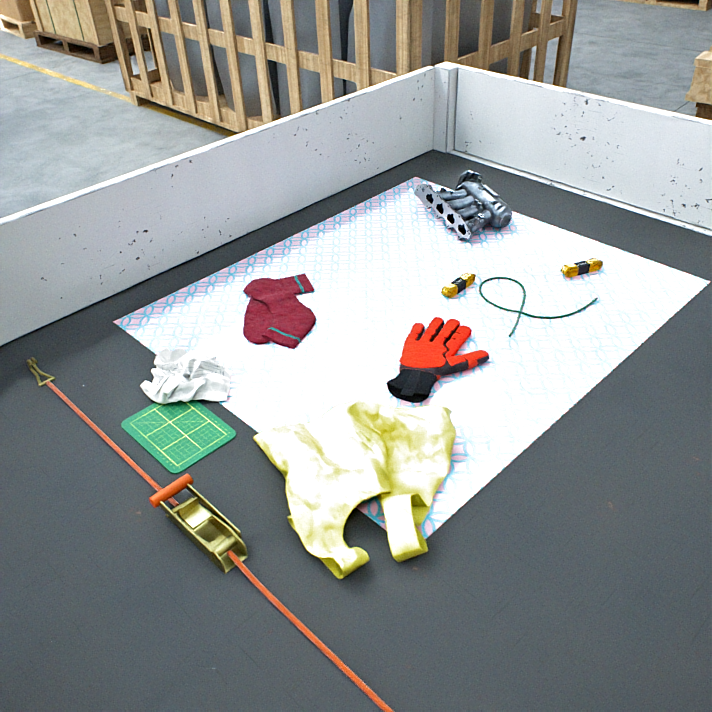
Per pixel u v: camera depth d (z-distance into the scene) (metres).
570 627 0.920
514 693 0.855
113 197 1.495
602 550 1.011
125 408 1.294
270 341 1.438
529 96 1.909
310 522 1.028
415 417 1.170
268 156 1.743
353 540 1.042
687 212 1.742
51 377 1.366
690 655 0.884
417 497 1.061
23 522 1.093
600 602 0.947
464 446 1.183
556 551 1.013
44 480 1.161
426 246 1.720
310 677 0.881
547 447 1.175
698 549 1.007
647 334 1.407
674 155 1.701
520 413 1.241
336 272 1.641
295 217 1.873
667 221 1.775
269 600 0.968
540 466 1.142
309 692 0.866
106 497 1.127
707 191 1.684
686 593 0.952
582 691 0.854
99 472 1.170
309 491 1.047
